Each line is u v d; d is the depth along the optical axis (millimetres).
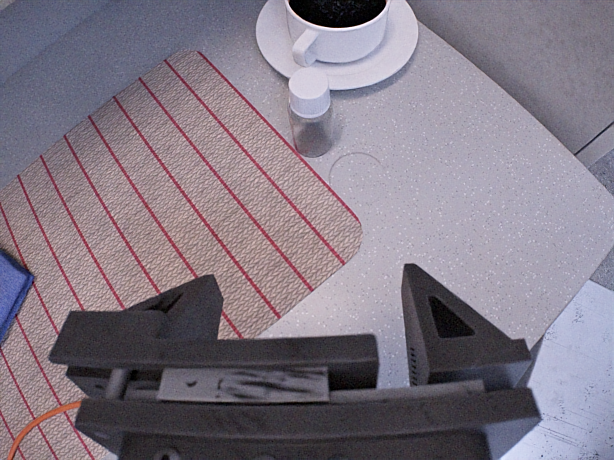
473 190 317
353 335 86
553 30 274
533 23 286
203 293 129
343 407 73
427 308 120
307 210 316
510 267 295
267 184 325
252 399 79
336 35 310
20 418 271
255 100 356
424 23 397
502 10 303
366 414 72
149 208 324
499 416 67
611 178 1249
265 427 71
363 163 330
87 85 377
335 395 83
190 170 333
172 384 83
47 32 390
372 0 328
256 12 393
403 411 71
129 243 315
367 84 331
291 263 303
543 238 300
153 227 318
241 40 381
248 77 365
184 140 343
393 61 342
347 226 310
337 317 291
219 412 74
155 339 90
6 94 386
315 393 79
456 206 313
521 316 282
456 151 329
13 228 327
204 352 86
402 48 347
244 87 361
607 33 234
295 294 295
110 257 312
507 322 282
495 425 67
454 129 336
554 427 309
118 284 305
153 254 311
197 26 392
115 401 77
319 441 71
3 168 353
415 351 122
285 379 82
